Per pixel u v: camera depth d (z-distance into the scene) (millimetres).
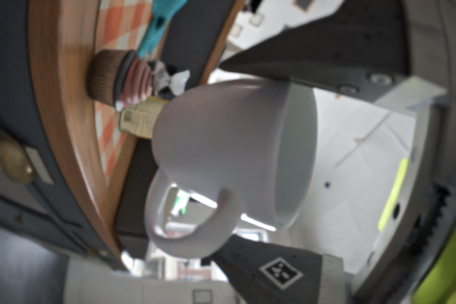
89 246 469
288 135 127
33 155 132
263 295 52
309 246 2783
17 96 82
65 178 170
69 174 165
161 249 59
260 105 61
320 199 2860
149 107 273
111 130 246
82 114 139
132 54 133
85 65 114
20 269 555
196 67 553
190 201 2821
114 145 282
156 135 101
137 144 569
